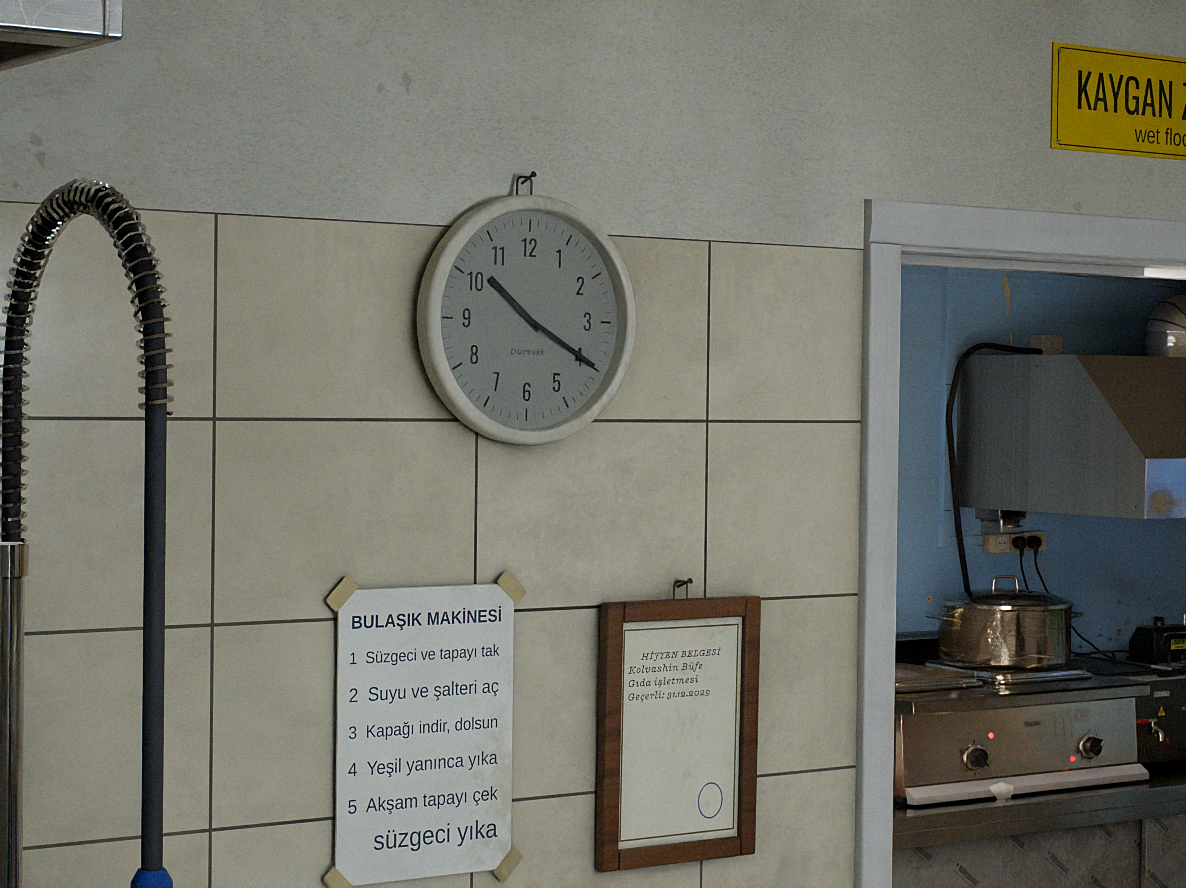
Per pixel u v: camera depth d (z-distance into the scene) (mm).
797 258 2831
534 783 2645
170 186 2390
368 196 2514
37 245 2157
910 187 2926
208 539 2422
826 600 2868
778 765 2834
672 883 2752
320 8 2477
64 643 2340
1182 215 3189
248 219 2438
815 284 2847
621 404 2697
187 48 2397
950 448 6669
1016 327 6879
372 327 2520
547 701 2652
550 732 2655
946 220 2940
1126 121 3123
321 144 2482
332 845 2508
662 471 2731
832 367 2865
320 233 2484
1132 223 3118
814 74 2839
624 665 2694
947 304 6702
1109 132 3106
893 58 2906
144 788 1966
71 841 2349
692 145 2743
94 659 2358
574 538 2667
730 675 2777
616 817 2686
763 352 2807
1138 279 7124
